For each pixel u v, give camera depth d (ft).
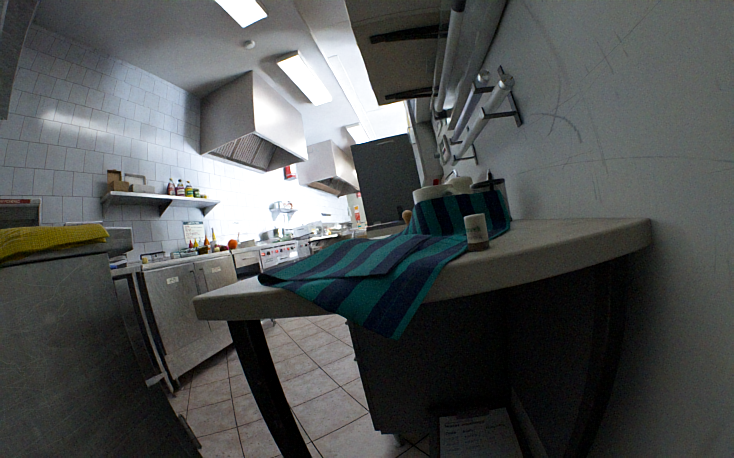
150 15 3.136
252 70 7.664
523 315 1.612
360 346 2.327
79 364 0.344
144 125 5.507
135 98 4.960
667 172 0.376
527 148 1.351
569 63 0.688
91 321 0.455
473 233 0.730
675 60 0.173
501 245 0.722
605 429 0.599
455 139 2.426
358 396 3.657
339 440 2.649
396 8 1.601
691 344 0.249
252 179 11.792
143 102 5.328
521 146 1.426
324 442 2.626
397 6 1.597
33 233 0.251
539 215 1.391
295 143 11.003
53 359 0.243
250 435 2.744
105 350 0.476
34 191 1.848
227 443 2.497
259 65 7.537
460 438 1.687
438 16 1.610
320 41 7.536
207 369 4.977
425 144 4.880
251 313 0.731
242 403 3.606
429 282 0.580
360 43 1.910
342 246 1.093
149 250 5.622
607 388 0.568
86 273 0.477
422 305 2.201
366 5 1.642
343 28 7.056
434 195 1.392
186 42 4.962
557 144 1.013
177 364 3.981
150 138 5.809
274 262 9.057
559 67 0.767
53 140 2.244
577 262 0.551
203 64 6.328
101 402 0.365
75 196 3.210
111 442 0.310
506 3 0.889
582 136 0.796
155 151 6.052
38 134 1.687
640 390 0.453
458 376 2.172
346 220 28.845
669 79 0.233
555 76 0.826
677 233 0.366
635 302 0.588
